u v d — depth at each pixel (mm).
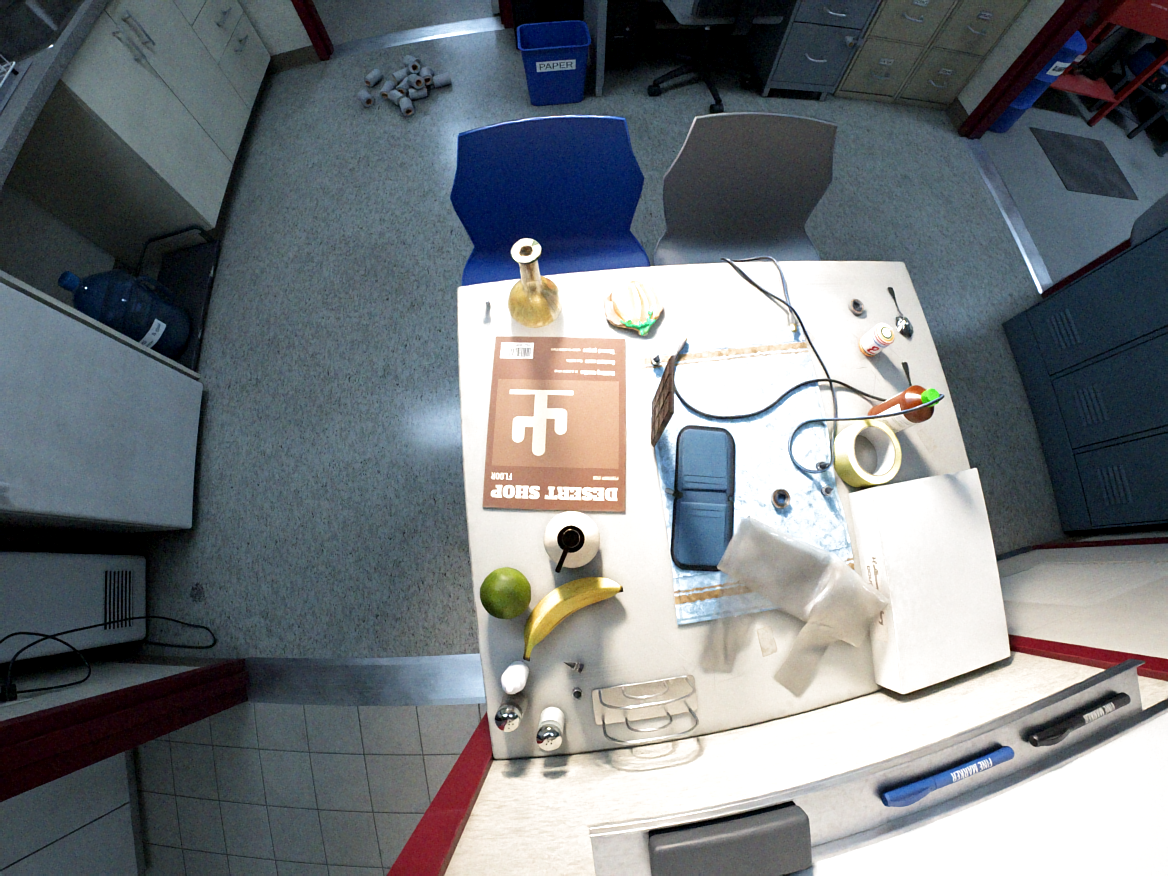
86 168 1116
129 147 1108
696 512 665
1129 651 451
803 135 851
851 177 1766
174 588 1315
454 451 1449
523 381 719
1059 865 194
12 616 819
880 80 1793
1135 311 1037
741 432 701
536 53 1556
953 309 1609
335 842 1127
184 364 1482
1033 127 1962
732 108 1855
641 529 668
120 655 1236
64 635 953
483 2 2090
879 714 532
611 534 666
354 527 1385
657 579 651
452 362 1523
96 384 992
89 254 1413
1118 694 302
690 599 640
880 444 682
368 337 1546
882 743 454
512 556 657
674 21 1981
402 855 344
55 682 864
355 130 1817
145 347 1239
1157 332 980
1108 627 547
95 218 1320
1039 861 203
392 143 1787
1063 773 274
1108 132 2017
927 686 573
